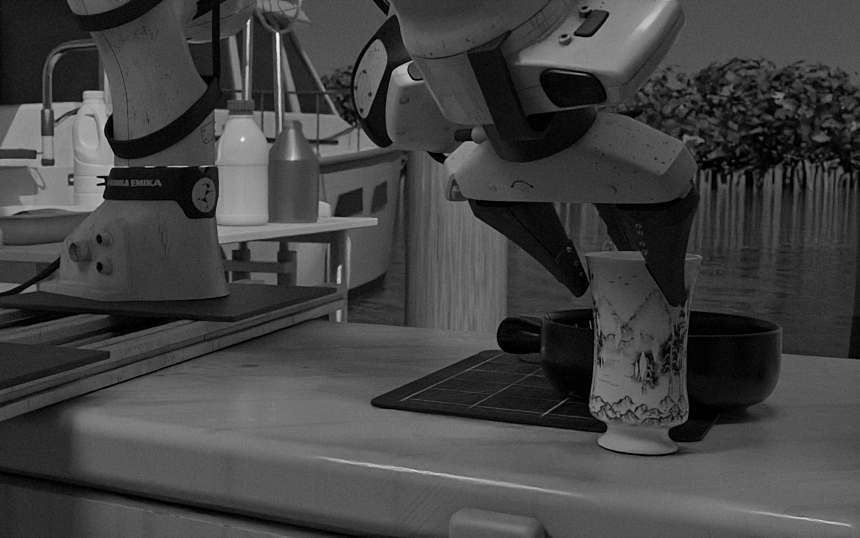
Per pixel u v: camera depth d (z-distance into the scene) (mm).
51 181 2683
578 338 836
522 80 601
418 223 3631
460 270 3558
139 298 1239
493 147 673
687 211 633
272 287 1364
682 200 630
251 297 1263
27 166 2615
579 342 835
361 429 792
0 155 2450
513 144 651
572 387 848
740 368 794
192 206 1245
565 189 665
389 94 872
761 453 717
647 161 621
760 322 870
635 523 635
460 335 1222
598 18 591
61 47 2668
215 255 1271
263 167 2480
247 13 1323
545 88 596
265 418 829
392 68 943
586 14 596
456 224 3553
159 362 1027
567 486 659
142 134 1243
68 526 857
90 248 1298
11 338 1024
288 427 800
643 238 656
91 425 842
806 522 592
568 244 732
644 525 632
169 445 803
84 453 845
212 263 1264
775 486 644
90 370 936
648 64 571
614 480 659
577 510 652
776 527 598
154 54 1217
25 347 926
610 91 573
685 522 621
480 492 682
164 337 1034
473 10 595
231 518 796
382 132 979
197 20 1261
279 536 759
